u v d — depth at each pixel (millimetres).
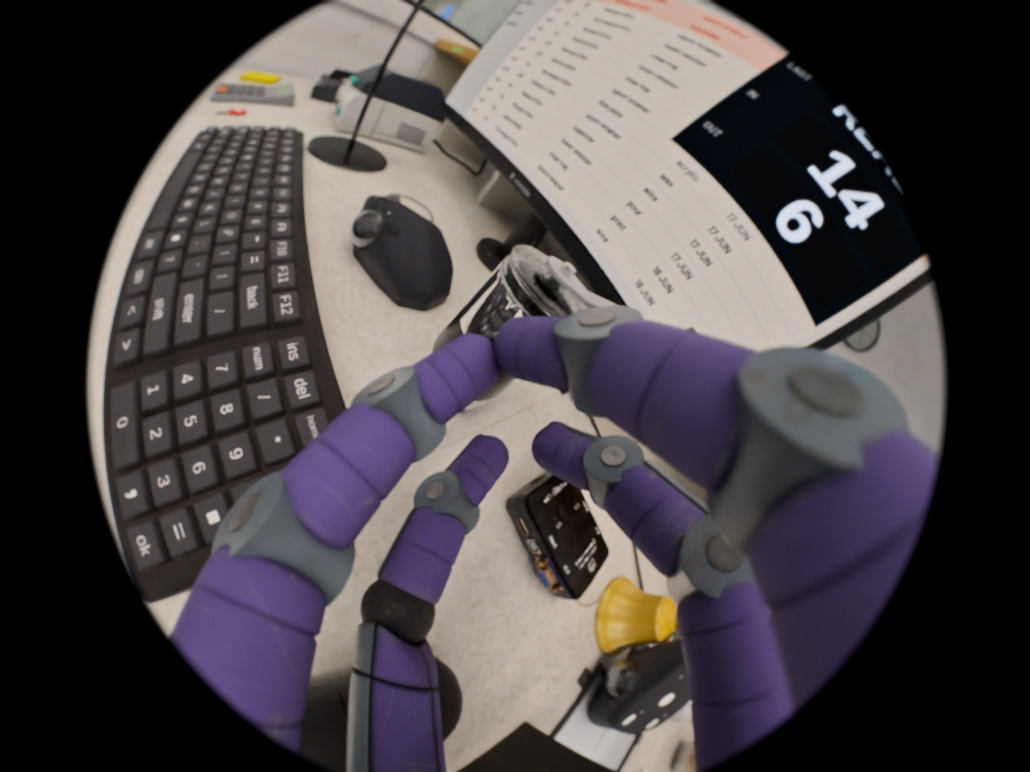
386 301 176
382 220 152
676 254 140
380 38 234
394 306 179
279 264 104
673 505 51
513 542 157
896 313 444
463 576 125
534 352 58
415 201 261
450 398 61
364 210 161
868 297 60
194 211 67
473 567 132
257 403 79
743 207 101
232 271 83
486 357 68
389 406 50
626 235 158
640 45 84
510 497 167
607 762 76
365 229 147
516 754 58
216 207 78
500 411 204
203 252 72
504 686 97
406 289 172
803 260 86
